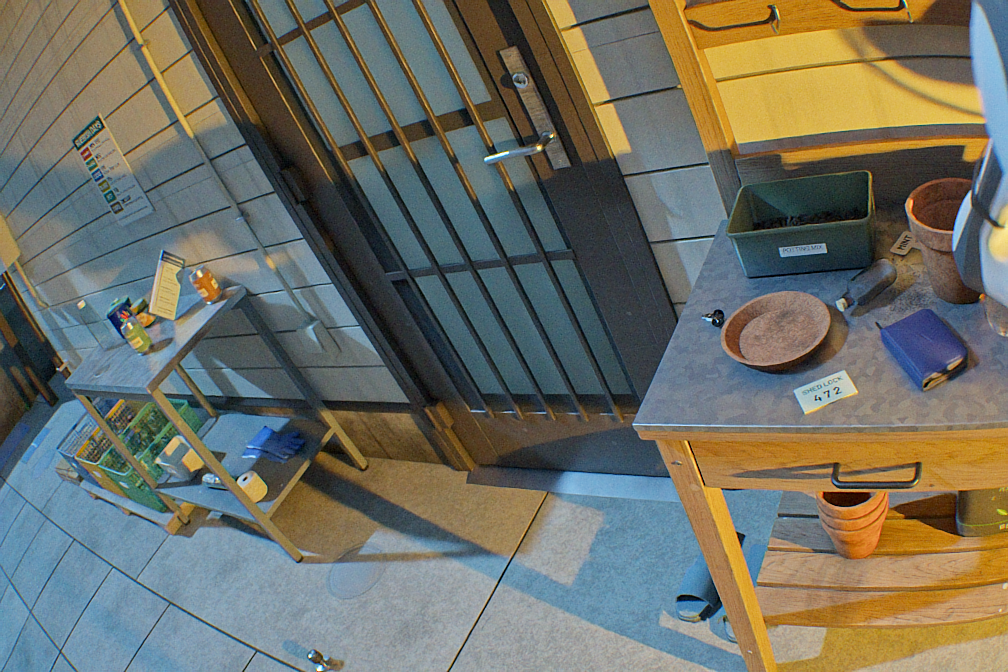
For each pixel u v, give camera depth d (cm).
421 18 128.7
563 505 201.4
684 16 101.0
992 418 65.0
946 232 73.4
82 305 225.6
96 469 309.6
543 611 174.5
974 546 109.5
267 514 218.1
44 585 284.6
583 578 177.9
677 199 132.2
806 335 89.4
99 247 252.7
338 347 216.4
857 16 87.4
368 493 242.5
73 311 314.0
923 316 79.2
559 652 162.5
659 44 112.6
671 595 162.4
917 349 75.7
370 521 230.3
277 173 172.1
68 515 331.6
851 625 113.2
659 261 143.8
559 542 191.0
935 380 72.7
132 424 295.5
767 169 111.4
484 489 220.5
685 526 177.2
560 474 211.1
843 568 123.6
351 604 202.9
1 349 518.9
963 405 68.9
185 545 262.6
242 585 229.3
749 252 101.7
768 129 114.1
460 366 197.0
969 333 76.1
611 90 122.8
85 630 241.3
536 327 173.3
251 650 201.8
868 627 111.5
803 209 107.7
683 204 132.3
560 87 125.5
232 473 245.7
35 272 312.8
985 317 76.4
